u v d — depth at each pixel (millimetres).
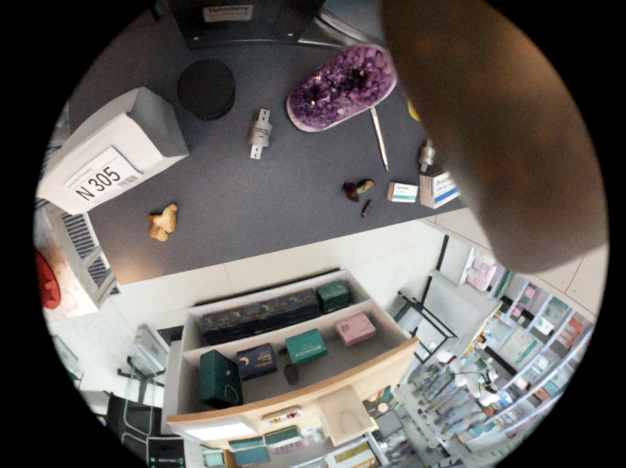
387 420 5527
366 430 658
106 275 397
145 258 246
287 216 314
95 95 125
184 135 209
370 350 1169
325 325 1172
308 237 344
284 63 216
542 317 1126
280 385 974
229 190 263
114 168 112
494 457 1306
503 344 1685
